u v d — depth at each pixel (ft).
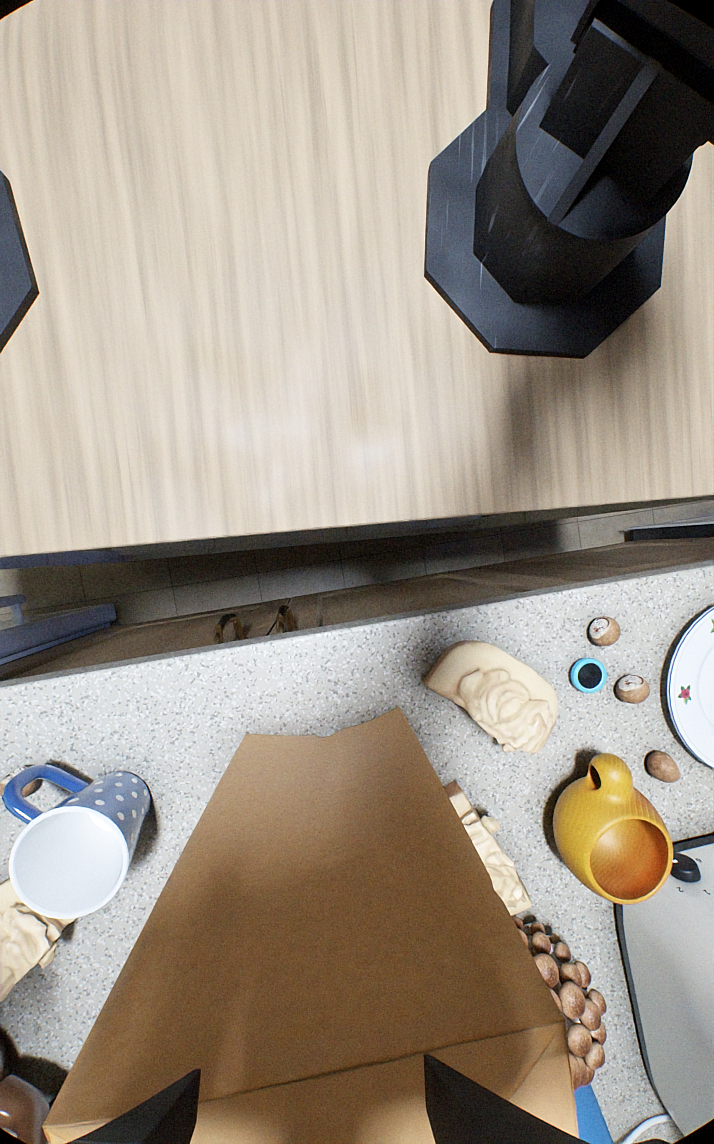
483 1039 0.429
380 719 1.321
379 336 1.209
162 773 1.311
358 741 1.198
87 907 1.061
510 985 0.474
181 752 1.312
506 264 1.129
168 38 1.140
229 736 1.321
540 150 0.952
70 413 1.159
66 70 1.126
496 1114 0.301
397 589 3.139
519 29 1.111
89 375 1.158
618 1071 1.456
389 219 1.198
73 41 1.124
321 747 1.213
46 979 1.311
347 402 1.210
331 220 1.187
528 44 1.057
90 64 1.129
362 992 0.487
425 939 0.540
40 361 1.148
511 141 0.973
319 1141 0.421
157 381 1.171
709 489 1.296
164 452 1.180
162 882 1.324
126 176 1.146
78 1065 0.457
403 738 1.130
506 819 1.394
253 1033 0.463
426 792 0.860
